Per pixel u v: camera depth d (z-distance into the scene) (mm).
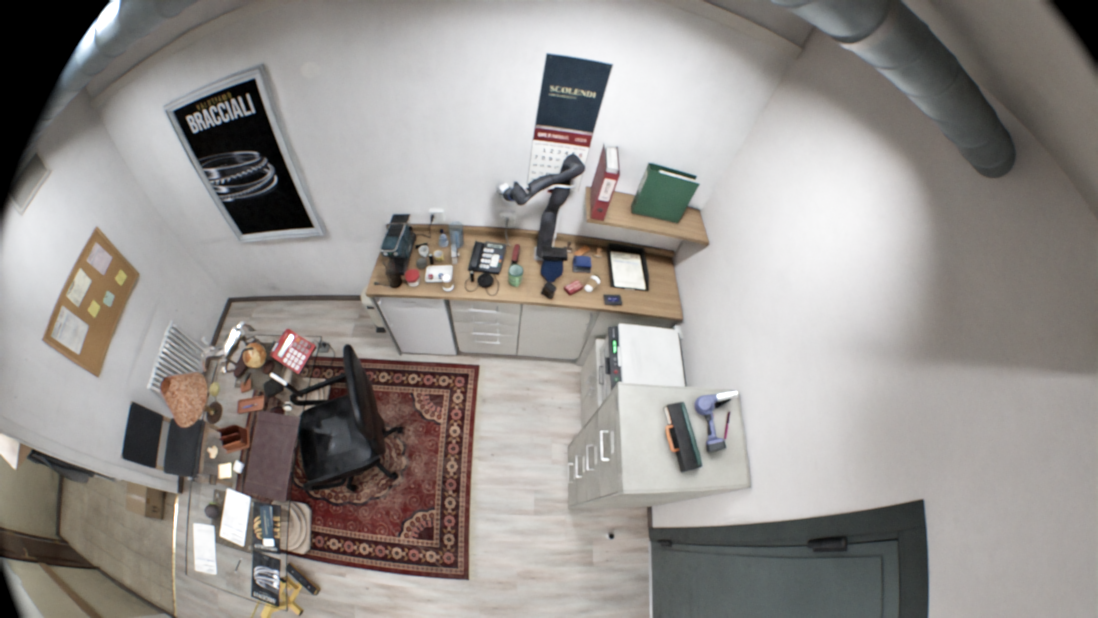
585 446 2110
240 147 1166
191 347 1931
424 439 2529
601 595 2387
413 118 1380
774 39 951
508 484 2555
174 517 1677
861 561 852
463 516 2396
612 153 1615
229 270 2093
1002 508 429
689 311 2240
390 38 944
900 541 727
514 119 1475
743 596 1423
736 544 1560
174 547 1584
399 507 2312
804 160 1141
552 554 2434
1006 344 455
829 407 1099
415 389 2646
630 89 1329
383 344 2719
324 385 1844
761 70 1136
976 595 432
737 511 1594
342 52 930
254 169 1345
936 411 673
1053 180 223
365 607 1987
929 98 322
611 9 946
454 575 2229
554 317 2297
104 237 756
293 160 1388
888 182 767
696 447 1438
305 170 1498
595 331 2483
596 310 2194
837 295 1062
